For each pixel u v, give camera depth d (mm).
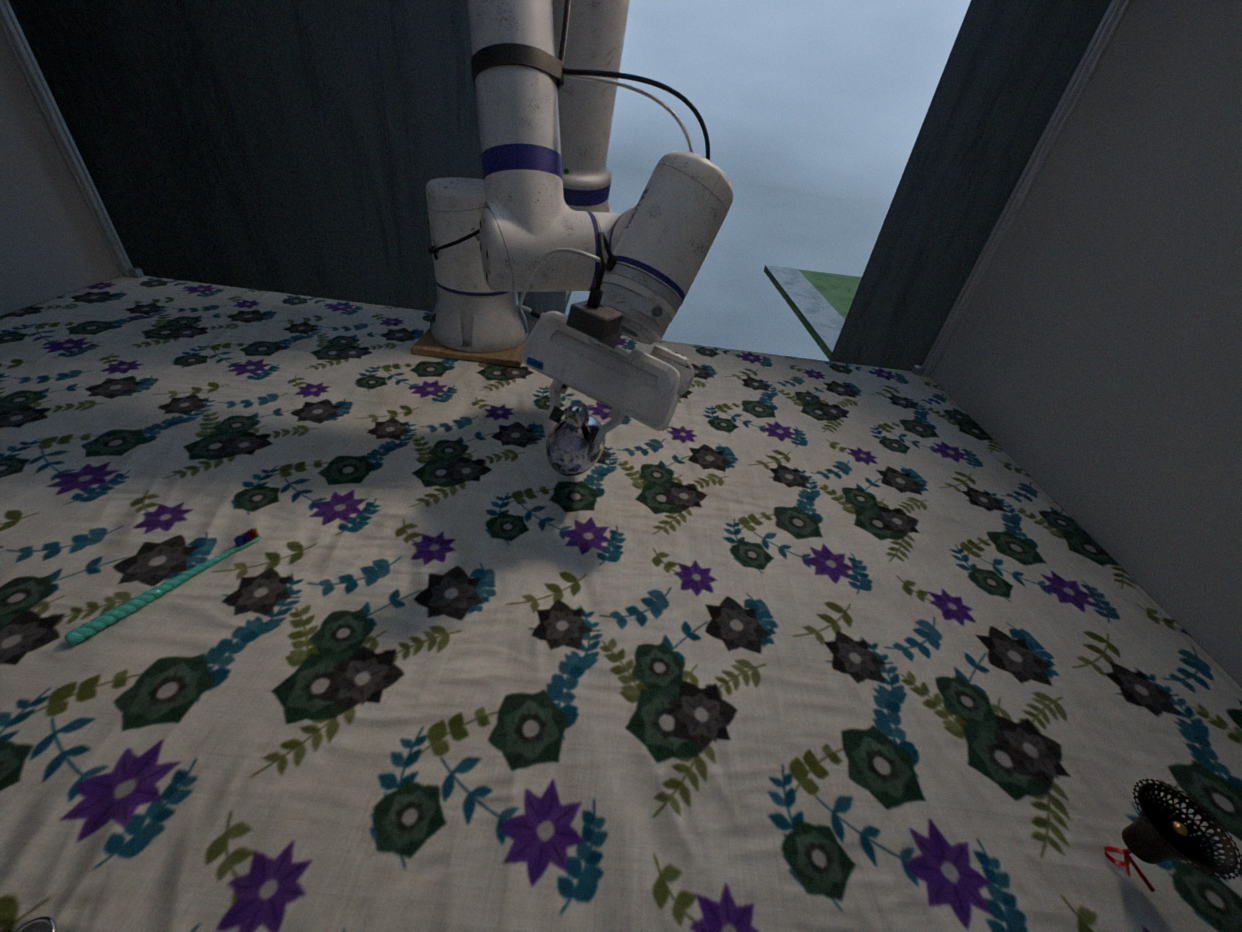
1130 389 714
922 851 395
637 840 380
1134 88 762
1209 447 612
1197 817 439
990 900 374
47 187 974
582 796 400
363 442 739
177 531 569
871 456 862
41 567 513
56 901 321
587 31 711
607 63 751
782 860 380
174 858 343
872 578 629
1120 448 719
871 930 353
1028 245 930
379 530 603
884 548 676
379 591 534
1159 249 698
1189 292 654
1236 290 604
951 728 480
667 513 685
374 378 891
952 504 775
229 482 641
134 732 402
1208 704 534
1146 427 687
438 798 388
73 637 448
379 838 364
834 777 432
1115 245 762
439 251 904
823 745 454
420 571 561
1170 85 710
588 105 781
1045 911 373
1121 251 752
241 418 754
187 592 508
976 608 607
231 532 576
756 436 874
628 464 767
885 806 418
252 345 940
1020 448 893
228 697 431
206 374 842
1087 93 843
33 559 520
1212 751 491
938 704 499
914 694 505
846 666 522
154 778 379
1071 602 633
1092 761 469
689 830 389
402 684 457
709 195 540
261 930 320
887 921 358
